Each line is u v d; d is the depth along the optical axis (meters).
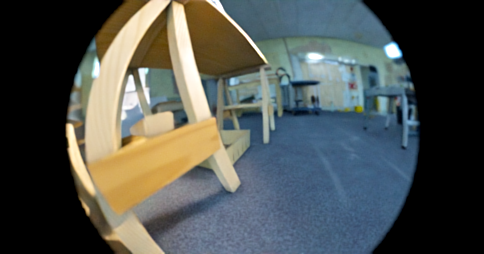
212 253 0.130
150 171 0.120
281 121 1.775
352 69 2.008
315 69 2.881
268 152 0.723
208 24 0.267
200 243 0.157
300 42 2.727
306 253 0.094
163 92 3.119
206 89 5.047
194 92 0.232
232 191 0.393
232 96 4.632
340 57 1.926
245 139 0.782
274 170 0.509
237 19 1.902
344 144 0.563
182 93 0.224
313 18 1.351
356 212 0.119
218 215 0.275
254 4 1.255
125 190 0.068
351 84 2.283
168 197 0.334
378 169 0.189
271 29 2.459
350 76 2.182
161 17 0.113
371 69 0.931
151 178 0.119
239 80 4.288
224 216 0.272
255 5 1.293
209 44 0.443
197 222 0.236
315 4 0.770
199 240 0.167
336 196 0.228
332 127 1.026
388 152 0.210
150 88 2.556
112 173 0.055
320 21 1.359
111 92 0.058
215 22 0.264
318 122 1.379
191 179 0.490
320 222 0.167
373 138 0.451
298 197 0.302
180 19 0.127
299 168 0.476
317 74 2.912
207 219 0.254
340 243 0.069
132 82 0.710
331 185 0.290
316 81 1.740
